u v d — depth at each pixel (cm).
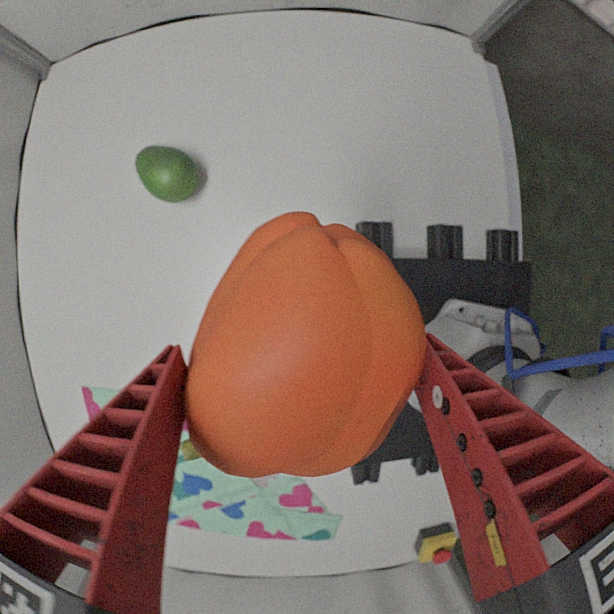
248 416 7.6
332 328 7.4
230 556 50.9
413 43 39.5
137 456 5.9
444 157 42.6
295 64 39.6
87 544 46.3
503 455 5.5
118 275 42.5
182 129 40.2
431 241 42.6
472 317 40.2
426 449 43.8
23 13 17.2
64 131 38.4
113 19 30.8
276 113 40.6
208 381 7.8
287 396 7.4
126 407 7.7
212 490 47.3
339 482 48.9
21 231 40.2
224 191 41.9
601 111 70.2
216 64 38.9
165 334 44.1
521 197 116.7
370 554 52.5
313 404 7.6
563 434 5.5
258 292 7.9
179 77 38.8
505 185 43.5
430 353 9.1
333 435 8.4
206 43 38.1
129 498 5.1
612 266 124.6
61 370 43.9
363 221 39.4
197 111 39.9
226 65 39.0
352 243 8.5
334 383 7.6
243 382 7.4
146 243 42.2
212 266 43.2
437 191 43.2
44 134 38.0
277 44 38.8
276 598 46.0
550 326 125.9
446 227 40.0
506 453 5.5
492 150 42.7
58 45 31.0
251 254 9.3
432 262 39.9
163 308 43.6
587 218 119.8
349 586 49.5
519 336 34.2
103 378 44.5
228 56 38.8
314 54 39.4
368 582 49.8
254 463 8.2
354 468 44.9
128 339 43.9
